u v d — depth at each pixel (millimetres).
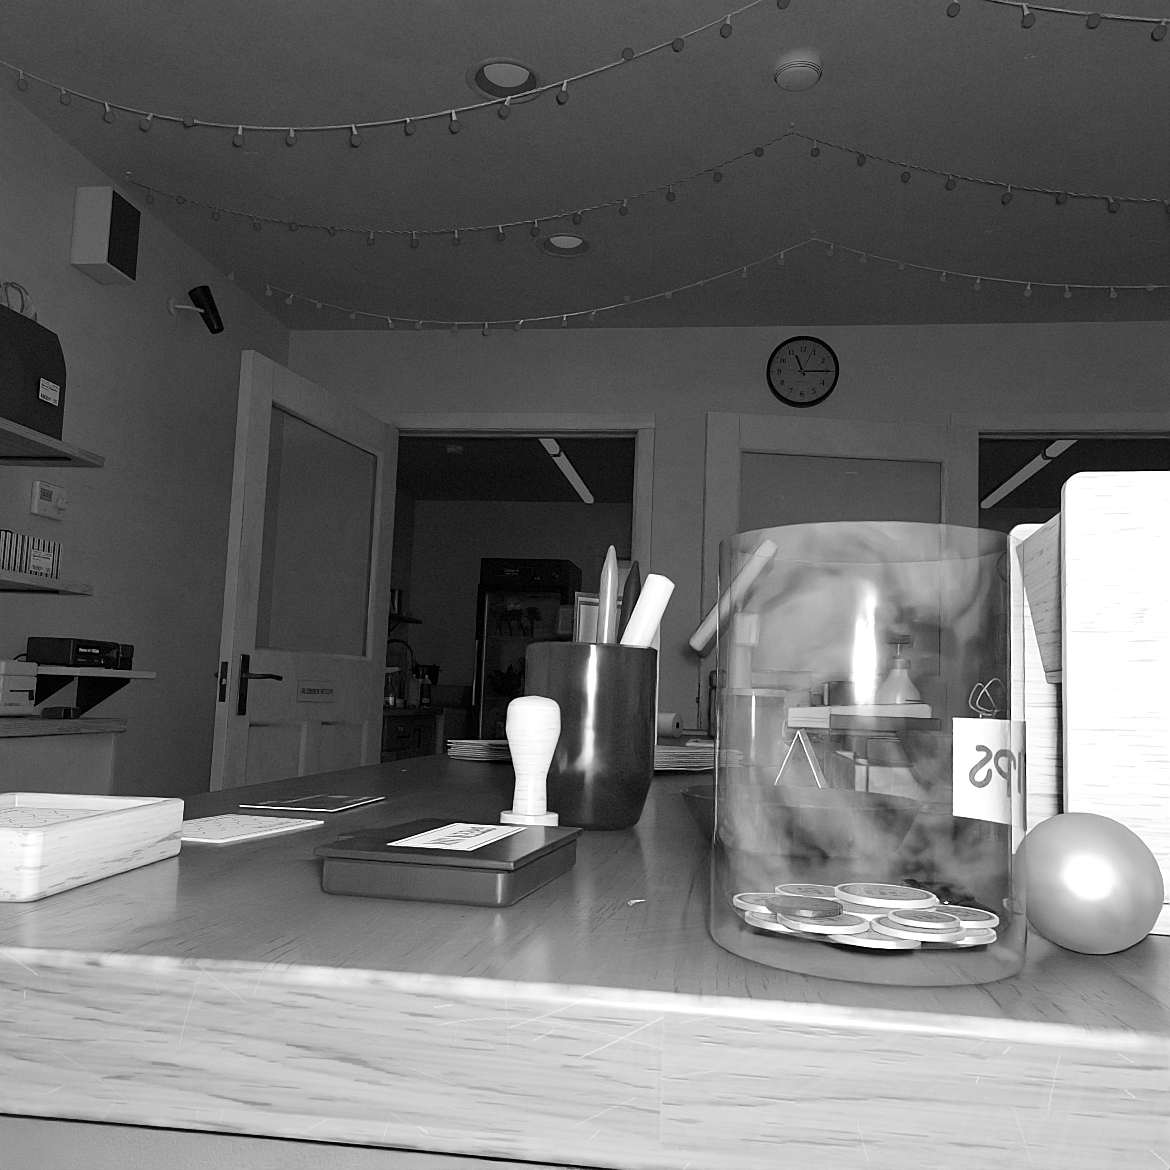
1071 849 303
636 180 3020
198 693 3719
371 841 372
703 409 4133
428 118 2741
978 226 3231
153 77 2614
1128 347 3947
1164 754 349
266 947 281
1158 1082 233
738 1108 244
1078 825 309
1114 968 296
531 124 2749
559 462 6342
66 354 2958
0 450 2532
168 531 3499
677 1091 246
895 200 3085
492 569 7367
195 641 3689
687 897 375
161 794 3498
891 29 2320
